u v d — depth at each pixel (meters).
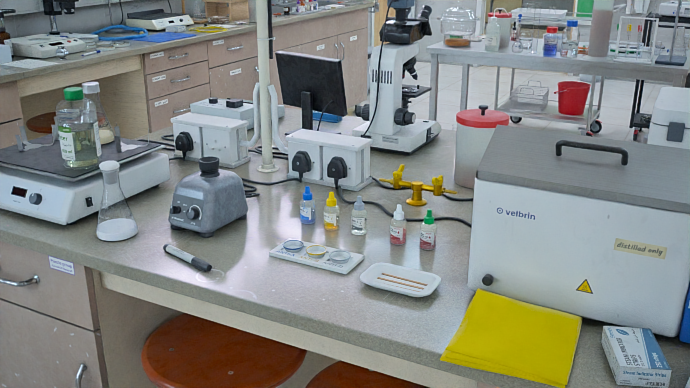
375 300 1.202
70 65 3.068
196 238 1.439
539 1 10.747
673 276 1.036
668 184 1.029
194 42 3.770
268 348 1.551
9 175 1.561
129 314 1.576
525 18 4.992
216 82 4.068
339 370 1.472
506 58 3.598
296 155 1.717
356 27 5.502
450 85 6.935
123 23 4.152
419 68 7.774
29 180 1.531
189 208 1.442
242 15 4.501
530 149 1.140
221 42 4.046
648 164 1.064
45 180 1.530
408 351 1.077
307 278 1.276
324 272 1.299
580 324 1.126
